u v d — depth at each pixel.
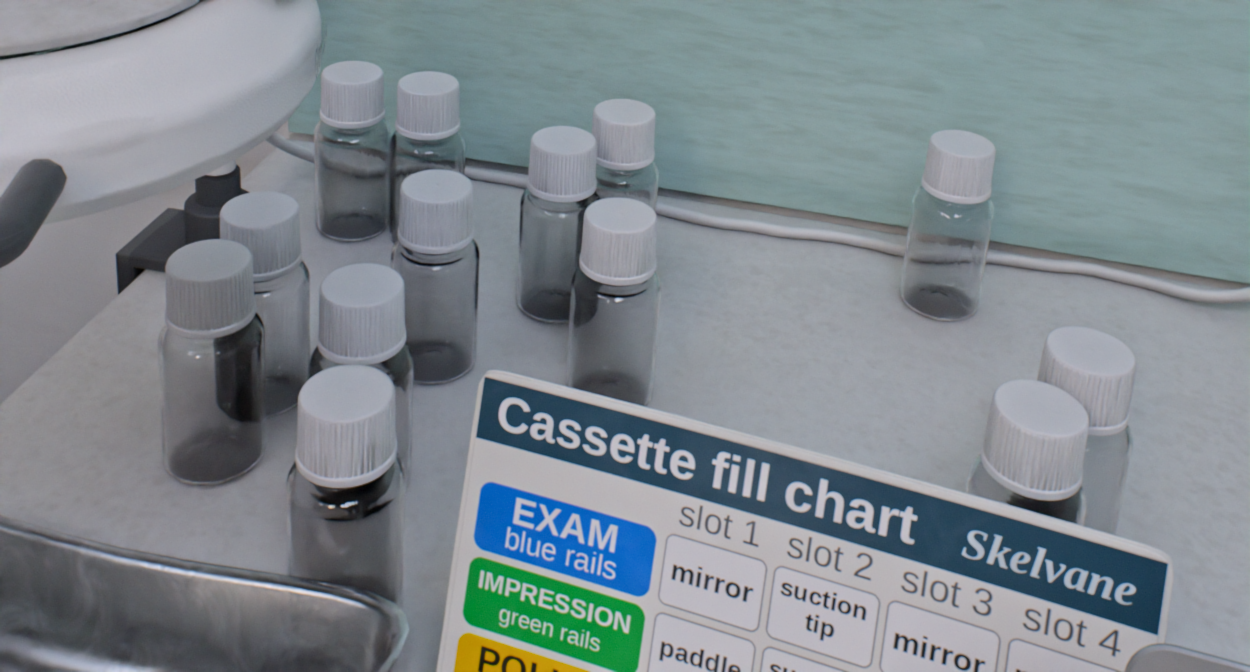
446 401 0.577
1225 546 0.530
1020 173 0.716
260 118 0.316
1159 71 0.683
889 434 0.575
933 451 0.567
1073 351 0.487
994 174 0.719
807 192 0.746
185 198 0.842
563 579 0.394
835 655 0.373
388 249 0.688
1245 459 0.580
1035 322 0.664
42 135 0.278
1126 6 0.676
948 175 0.635
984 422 0.588
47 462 0.532
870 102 0.721
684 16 0.727
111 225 0.861
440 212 0.560
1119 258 0.720
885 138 0.726
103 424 0.554
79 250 0.872
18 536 0.449
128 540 0.496
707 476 0.381
